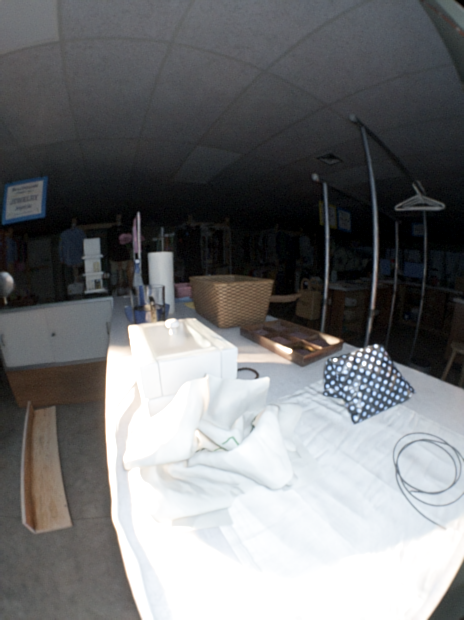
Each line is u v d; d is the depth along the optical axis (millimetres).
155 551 114
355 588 50
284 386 399
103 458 1100
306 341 562
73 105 908
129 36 449
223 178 2943
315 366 468
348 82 710
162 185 3129
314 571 82
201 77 887
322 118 1220
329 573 76
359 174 2176
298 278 6233
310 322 3262
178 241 4606
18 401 1380
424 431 201
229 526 145
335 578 69
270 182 3032
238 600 67
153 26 412
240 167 2514
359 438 235
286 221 6329
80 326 1549
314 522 135
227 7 314
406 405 274
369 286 2846
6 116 665
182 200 4116
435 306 2854
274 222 6639
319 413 307
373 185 626
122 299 1442
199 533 138
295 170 2452
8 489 622
